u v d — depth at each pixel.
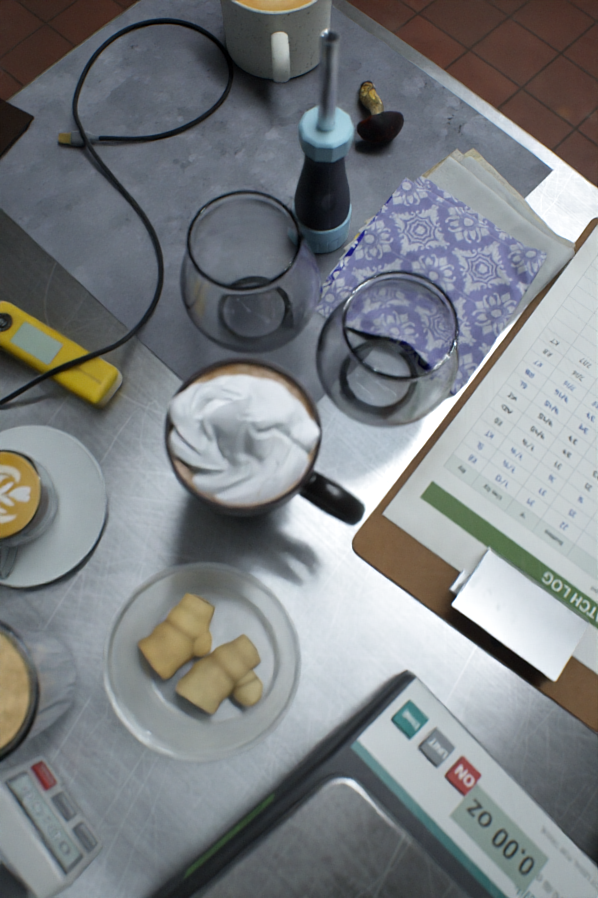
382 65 0.569
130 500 0.484
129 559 0.475
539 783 0.446
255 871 0.370
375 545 0.477
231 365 0.384
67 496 0.480
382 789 0.402
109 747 0.446
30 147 0.546
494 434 0.495
